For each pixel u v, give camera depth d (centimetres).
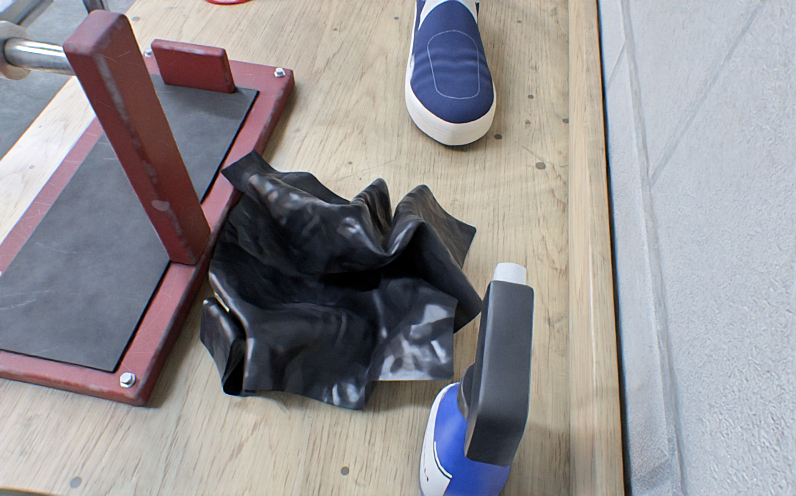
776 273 24.1
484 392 25.0
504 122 63.3
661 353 34.5
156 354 42.8
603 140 53.4
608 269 44.5
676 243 35.0
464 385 28.7
